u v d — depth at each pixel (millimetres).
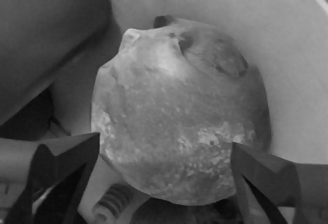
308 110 229
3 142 125
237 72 206
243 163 176
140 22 247
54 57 213
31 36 195
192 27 214
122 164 220
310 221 113
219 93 200
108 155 228
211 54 204
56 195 164
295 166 125
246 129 207
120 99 212
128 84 208
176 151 203
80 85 297
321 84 217
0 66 182
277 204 137
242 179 177
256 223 160
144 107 202
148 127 203
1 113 192
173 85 199
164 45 204
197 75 199
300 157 247
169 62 202
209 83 199
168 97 199
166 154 205
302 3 200
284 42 214
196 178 211
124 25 253
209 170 210
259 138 217
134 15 246
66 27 215
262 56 224
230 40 213
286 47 215
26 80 198
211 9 222
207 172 211
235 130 204
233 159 192
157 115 201
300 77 220
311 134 236
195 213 274
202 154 204
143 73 204
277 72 225
